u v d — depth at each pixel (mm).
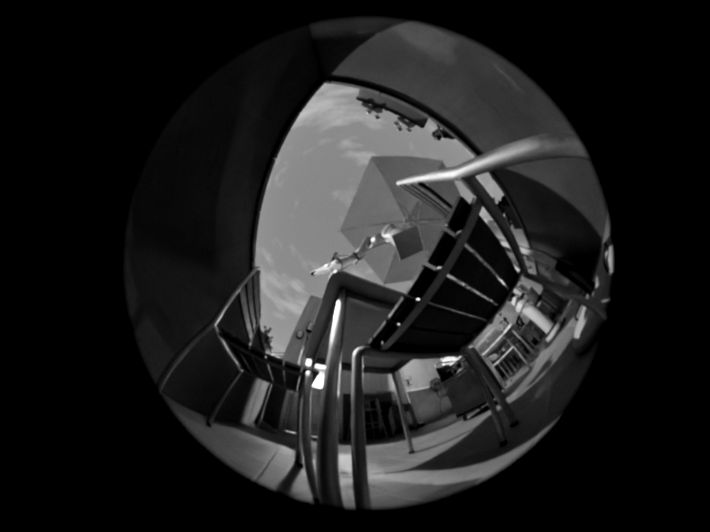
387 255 2017
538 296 1051
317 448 51
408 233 471
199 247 212
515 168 311
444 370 1093
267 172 427
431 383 2211
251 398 523
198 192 139
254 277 500
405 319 203
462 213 152
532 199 361
